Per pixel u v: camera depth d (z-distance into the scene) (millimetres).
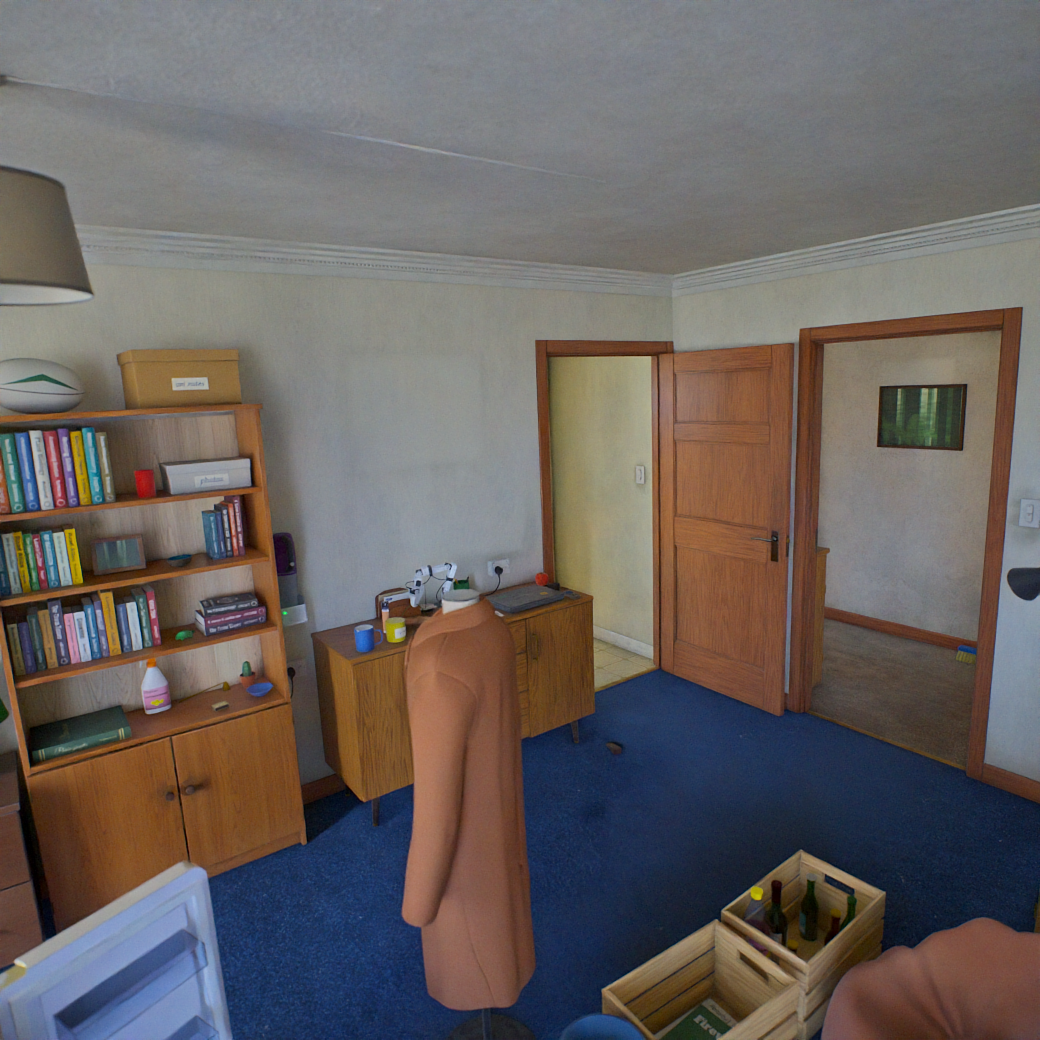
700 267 3821
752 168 2071
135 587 2726
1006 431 2929
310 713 3243
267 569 2786
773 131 1766
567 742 3745
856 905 2249
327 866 2820
